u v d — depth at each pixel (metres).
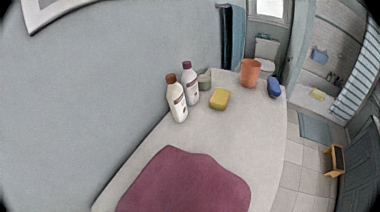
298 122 1.206
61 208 0.130
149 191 0.275
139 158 0.375
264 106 0.457
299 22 0.788
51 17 0.060
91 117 0.238
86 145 0.236
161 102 0.475
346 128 0.749
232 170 0.310
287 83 1.339
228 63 1.041
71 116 0.187
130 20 0.231
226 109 0.478
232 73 0.665
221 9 0.644
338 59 0.763
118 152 0.347
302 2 0.530
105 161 0.303
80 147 0.220
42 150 0.116
